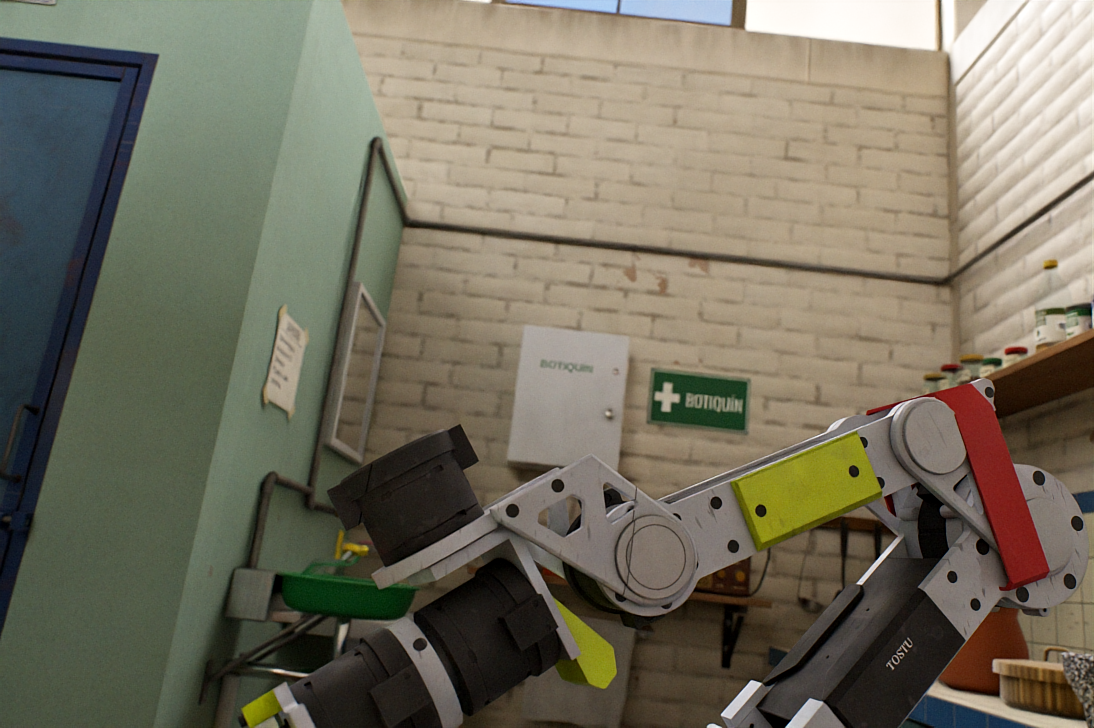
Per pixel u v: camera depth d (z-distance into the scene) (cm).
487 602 39.7
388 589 164.6
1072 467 214.4
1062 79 237.8
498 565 41.5
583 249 295.1
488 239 295.5
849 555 269.2
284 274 179.2
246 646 181.6
